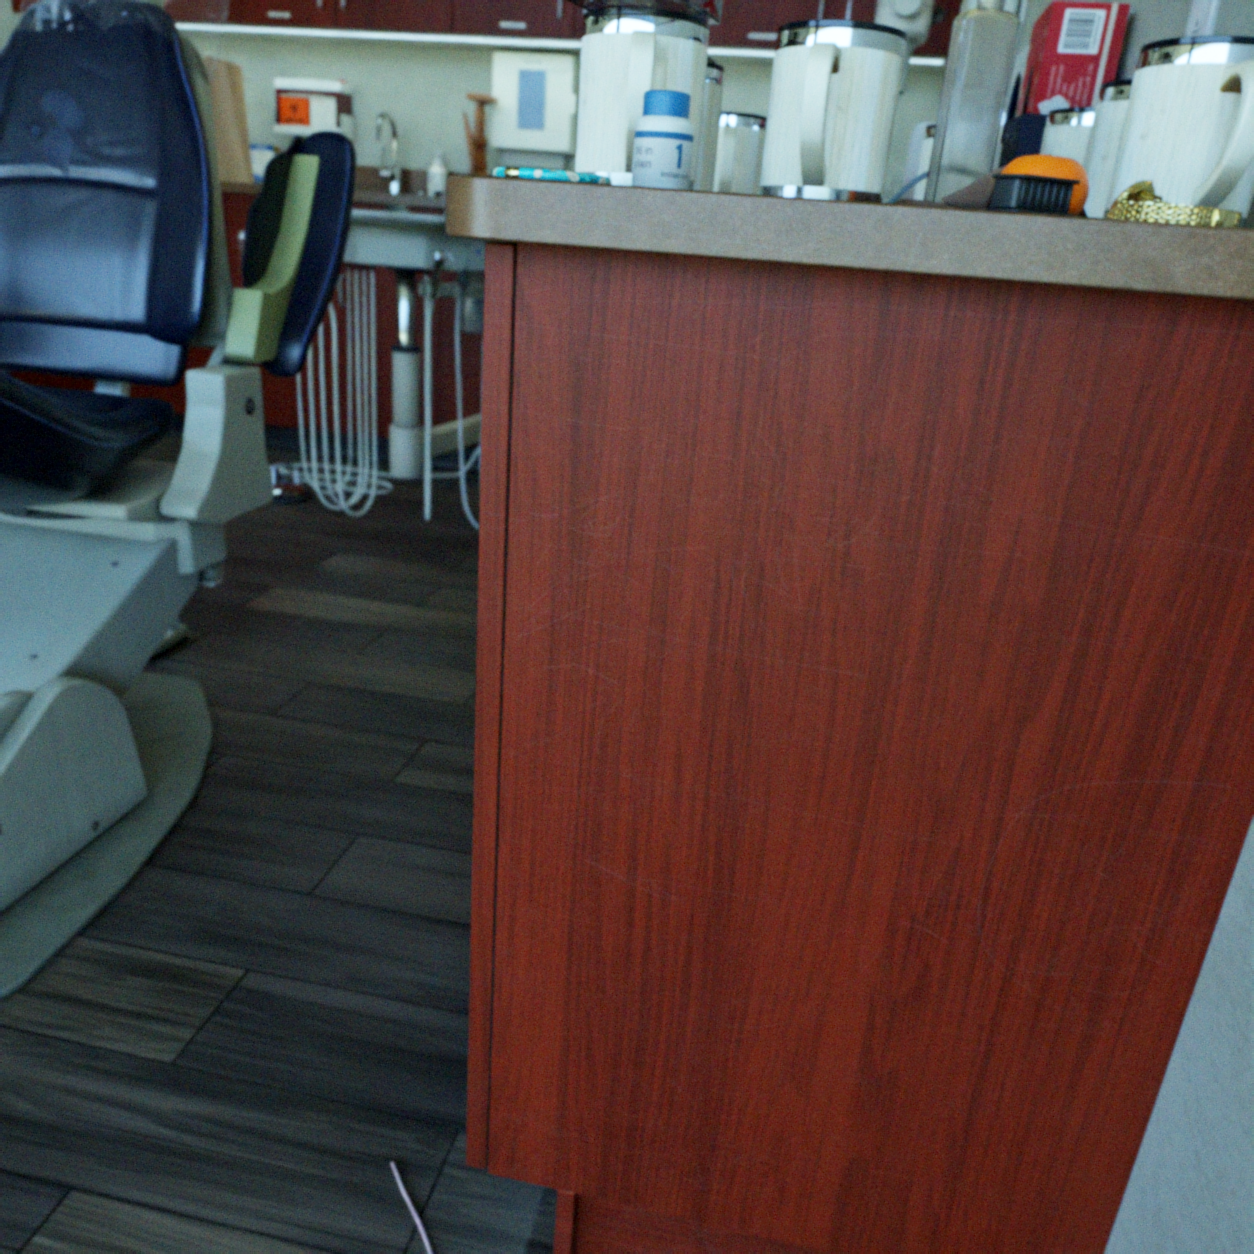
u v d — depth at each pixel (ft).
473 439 10.250
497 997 2.588
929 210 1.664
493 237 1.821
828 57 2.017
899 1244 2.609
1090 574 1.944
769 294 1.883
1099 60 3.868
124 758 4.731
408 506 10.441
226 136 11.198
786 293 1.877
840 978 2.367
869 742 2.150
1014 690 2.051
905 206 1.672
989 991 2.301
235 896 4.379
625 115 2.201
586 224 1.776
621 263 1.916
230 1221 2.982
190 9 11.462
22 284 4.971
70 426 4.001
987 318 1.826
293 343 5.025
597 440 2.041
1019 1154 2.439
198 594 7.694
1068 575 1.952
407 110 12.408
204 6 11.422
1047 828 2.139
